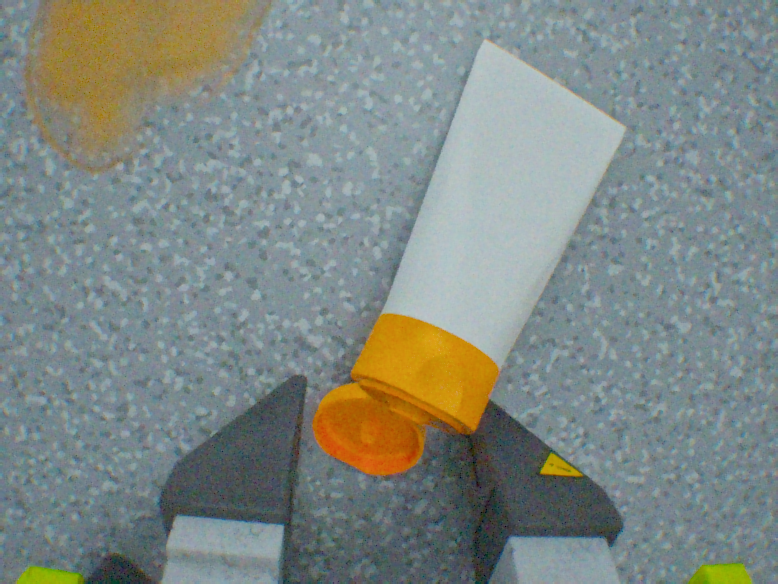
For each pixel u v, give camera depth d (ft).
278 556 0.360
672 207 0.617
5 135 0.567
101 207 0.583
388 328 0.466
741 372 0.645
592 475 0.649
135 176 0.581
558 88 0.590
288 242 0.598
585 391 0.636
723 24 0.596
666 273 0.625
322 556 0.642
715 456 0.657
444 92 0.589
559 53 0.590
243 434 0.452
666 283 0.627
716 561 0.675
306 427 0.623
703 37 0.596
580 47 0.591
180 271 0.595
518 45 0.587
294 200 0.594
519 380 0.630
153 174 0.582
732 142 0.612
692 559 0.672
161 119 0.576
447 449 0.635
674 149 0.609
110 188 0.581
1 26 0.553
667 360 0.638
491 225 0.494
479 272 0.472
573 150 0.564
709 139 0.610
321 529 0.638
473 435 0.532
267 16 0.570
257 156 0.586
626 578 0.669
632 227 0.617
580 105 0.592
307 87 0.581
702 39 0.597
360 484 0.634
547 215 0.520
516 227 0.503
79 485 0.616
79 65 0.562
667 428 0.648
